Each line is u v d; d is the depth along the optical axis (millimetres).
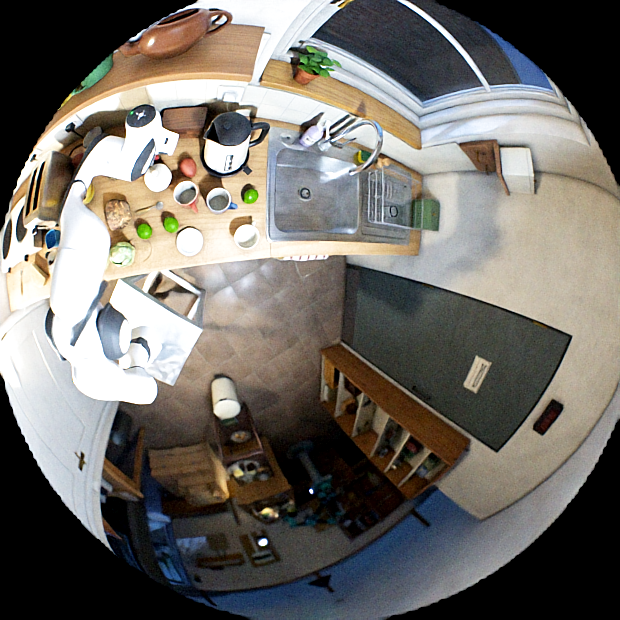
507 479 555
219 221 611
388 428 1464
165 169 401
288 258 899
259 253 727
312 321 2079
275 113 509
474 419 937
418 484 1202
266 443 2045
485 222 796
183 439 1647
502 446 691
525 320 666
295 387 2257
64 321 149
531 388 602
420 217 1053
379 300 1728
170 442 1559
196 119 375
